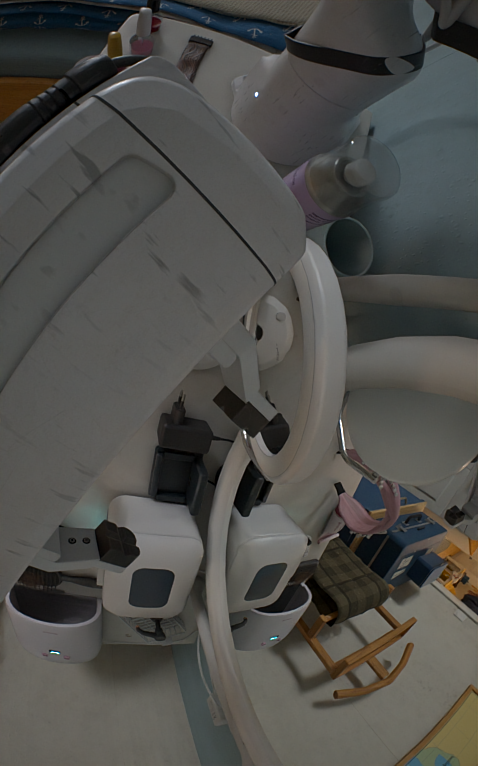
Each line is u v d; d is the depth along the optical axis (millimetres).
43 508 78
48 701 441
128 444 387
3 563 77
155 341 75
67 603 436
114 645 721
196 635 570
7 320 57
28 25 192
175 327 76
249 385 106
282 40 319
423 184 261
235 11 279
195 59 236
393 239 309
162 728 491
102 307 65
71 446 75
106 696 536
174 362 80
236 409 111
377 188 340
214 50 237
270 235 76
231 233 71
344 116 215
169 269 68
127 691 577
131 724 475
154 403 83
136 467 400
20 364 60
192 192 62
